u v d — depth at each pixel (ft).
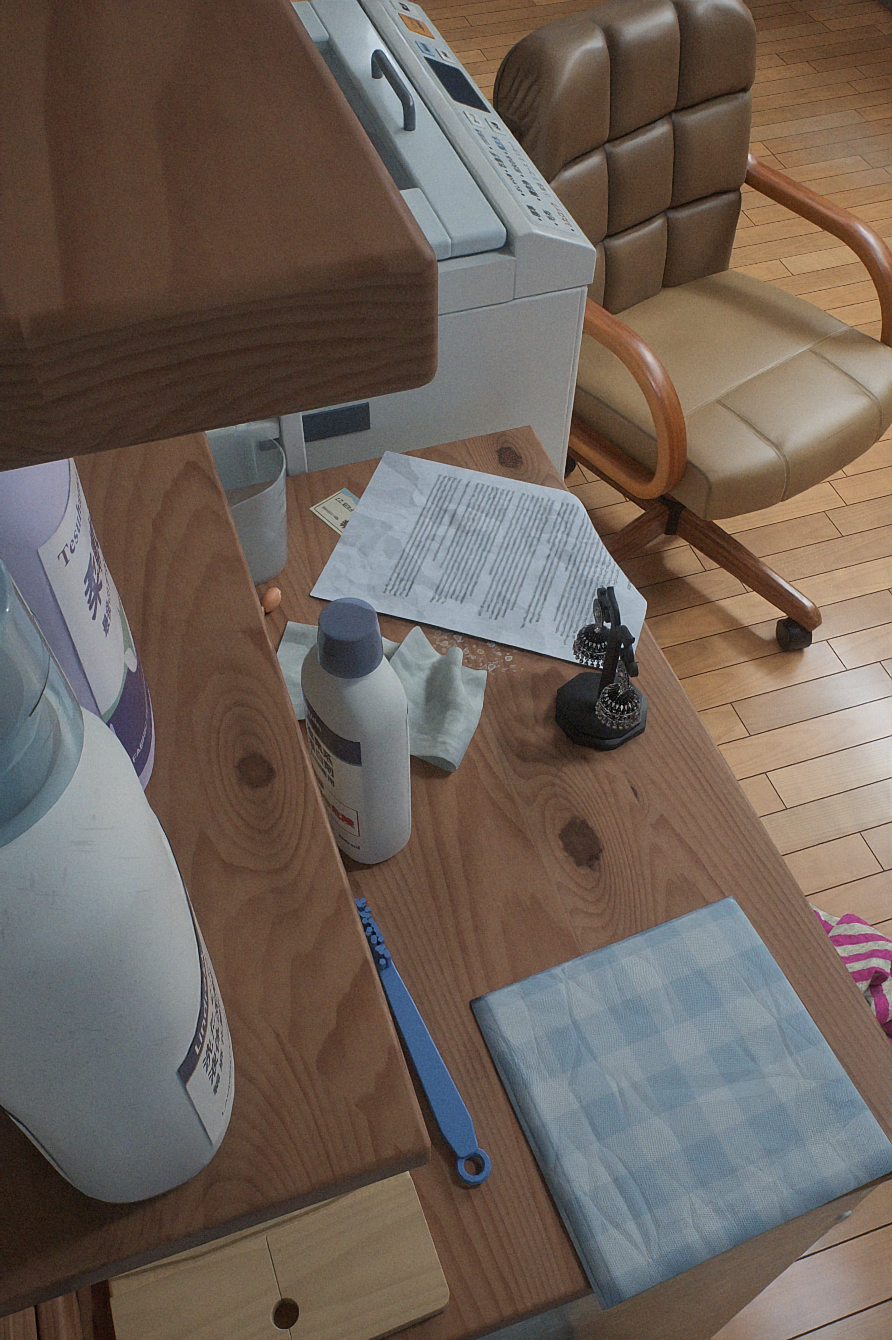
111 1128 1.107
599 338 5.637
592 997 2.714
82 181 0.470
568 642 3.388
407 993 2.692
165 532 1.951
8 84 0.517
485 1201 2.450
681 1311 3.439
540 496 3.765
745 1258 3.003
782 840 6.188
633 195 6.096
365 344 0.462
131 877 0.881
